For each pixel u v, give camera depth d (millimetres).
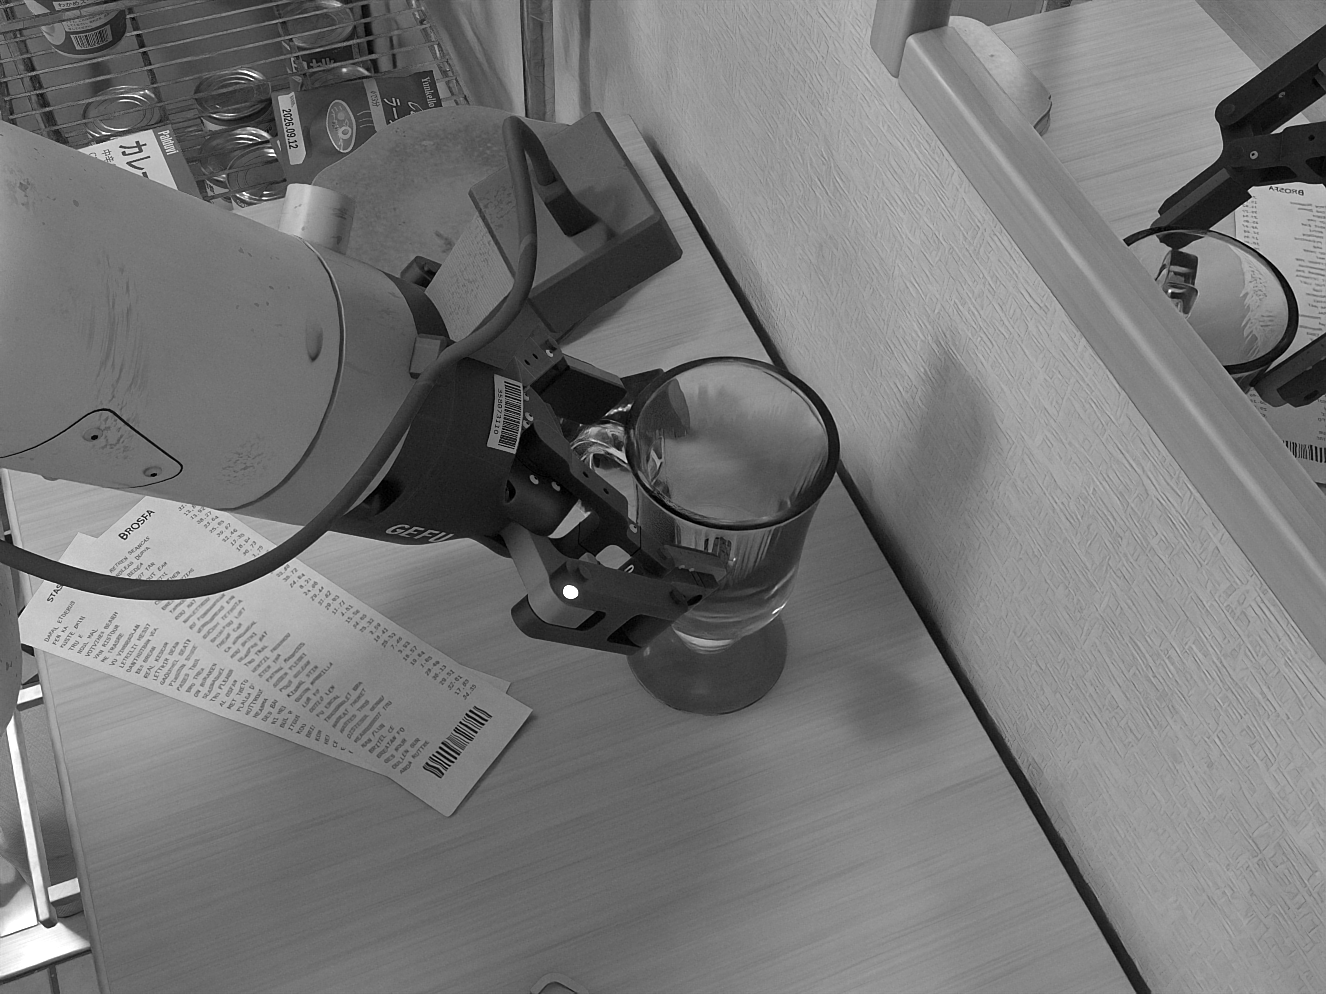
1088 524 519
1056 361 507
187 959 557
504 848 586
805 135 648
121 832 584
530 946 564
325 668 627
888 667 638
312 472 377
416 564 659
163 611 640
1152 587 492
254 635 635
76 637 632
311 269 371
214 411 345
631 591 450
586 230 386
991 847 593
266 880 575
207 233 345
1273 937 486
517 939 565
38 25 753
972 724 624
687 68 762
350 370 372
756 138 702
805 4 610
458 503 420
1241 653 456
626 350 734
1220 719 477
